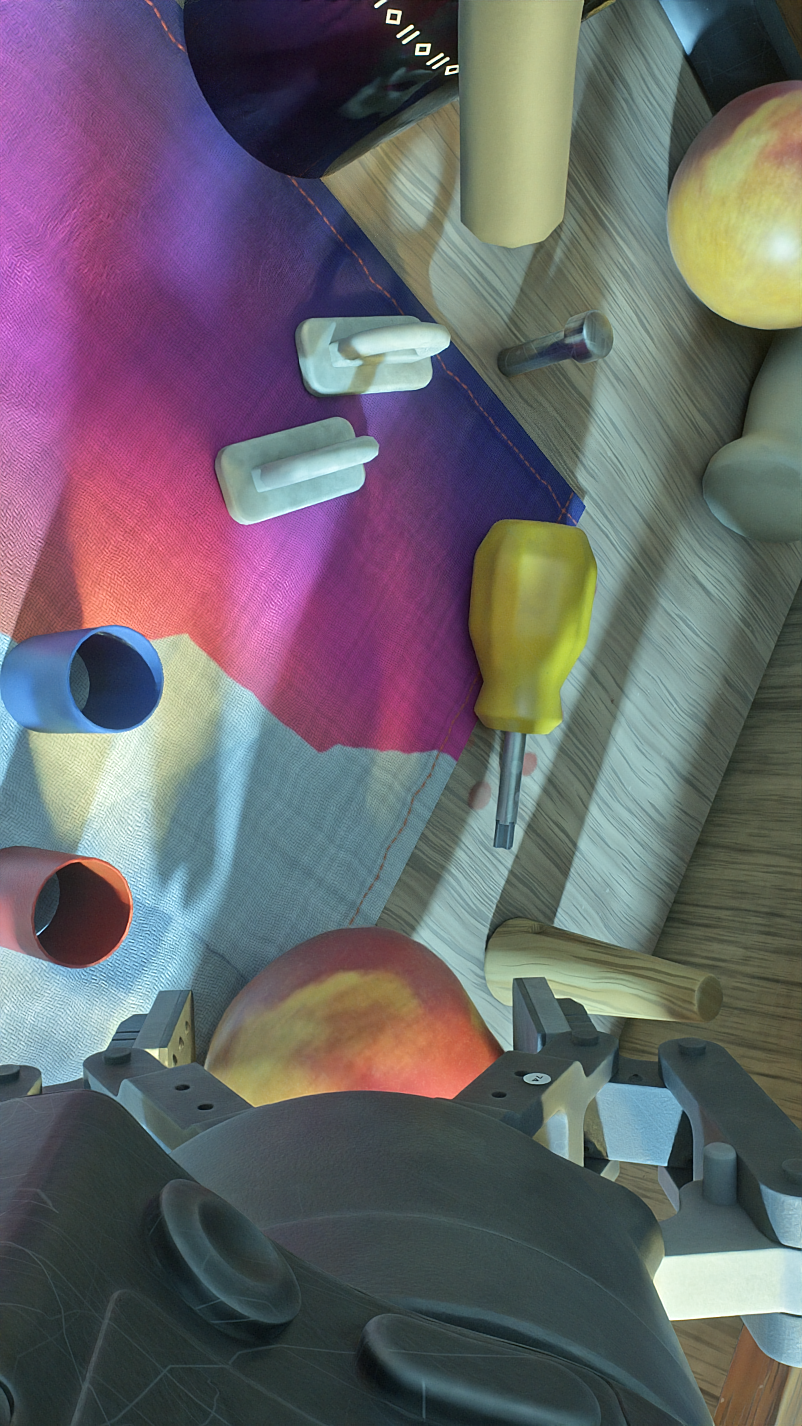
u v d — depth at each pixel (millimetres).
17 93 262
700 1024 376
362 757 320
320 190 315
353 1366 82
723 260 379
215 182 294
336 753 315
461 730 343
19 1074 213
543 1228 120
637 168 403
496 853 354
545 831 368
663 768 405
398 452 330
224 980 292
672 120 416
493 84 53
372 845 322
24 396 262
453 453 344
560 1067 200
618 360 394
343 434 311
